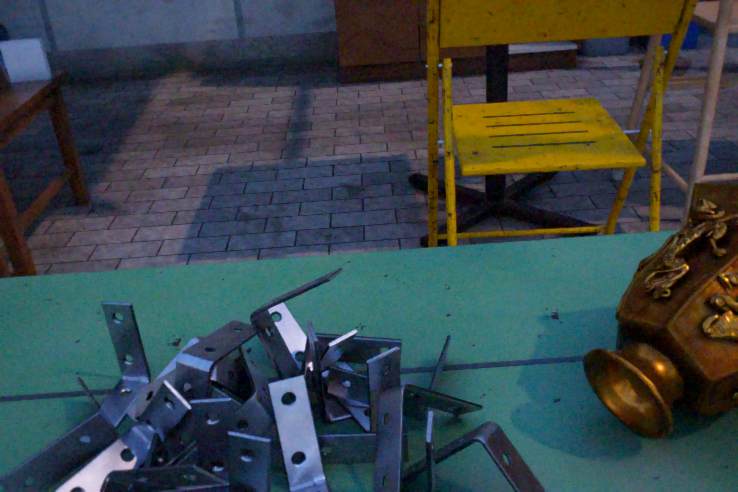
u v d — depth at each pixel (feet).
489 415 1.156
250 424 1.049
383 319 1.412
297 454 1.108
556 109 5.291
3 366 1.359
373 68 11.517
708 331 0.991
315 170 8.489
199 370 1.062
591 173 7.892
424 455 1.089
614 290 1.448
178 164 8.954
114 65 12.854
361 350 1.264
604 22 4.085
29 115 6.886
